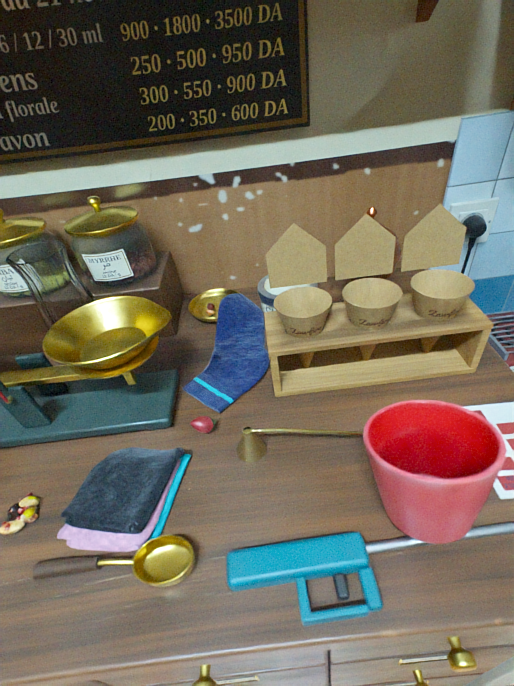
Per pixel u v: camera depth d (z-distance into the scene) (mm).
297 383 502
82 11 454
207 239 668
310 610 312
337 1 476
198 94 514
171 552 357
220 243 675
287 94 521
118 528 356
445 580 318
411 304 488
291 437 447
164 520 378
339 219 662
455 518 296
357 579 325
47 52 476
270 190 620
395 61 520
